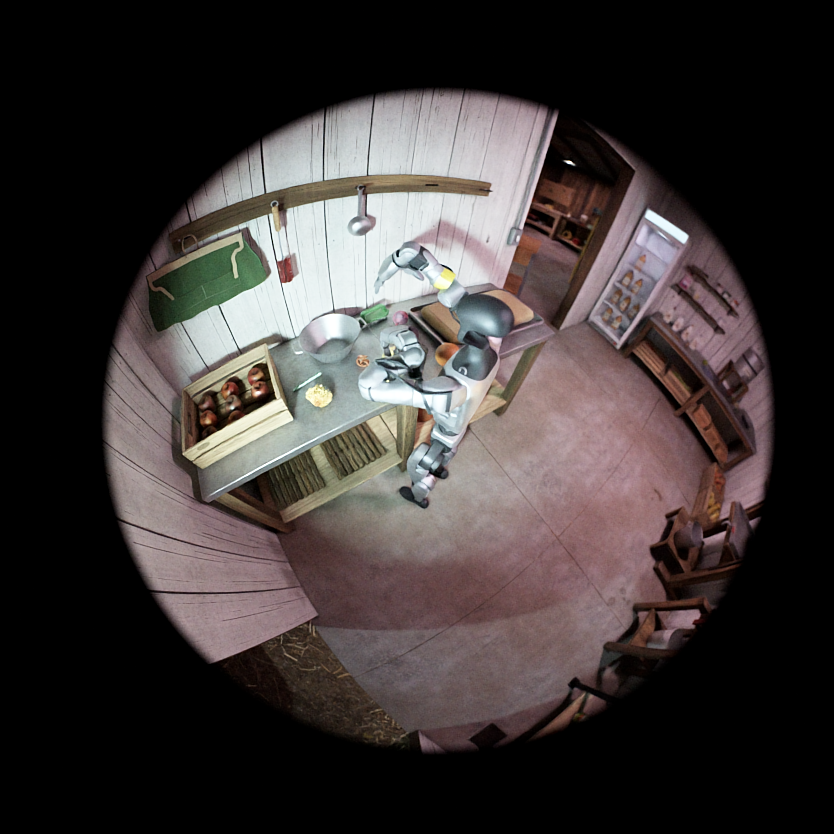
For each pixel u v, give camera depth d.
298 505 1.263
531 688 0.937
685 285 1.873
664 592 1.295
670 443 2.202
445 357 0.955
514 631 1.183
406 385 0.629
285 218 0.592
